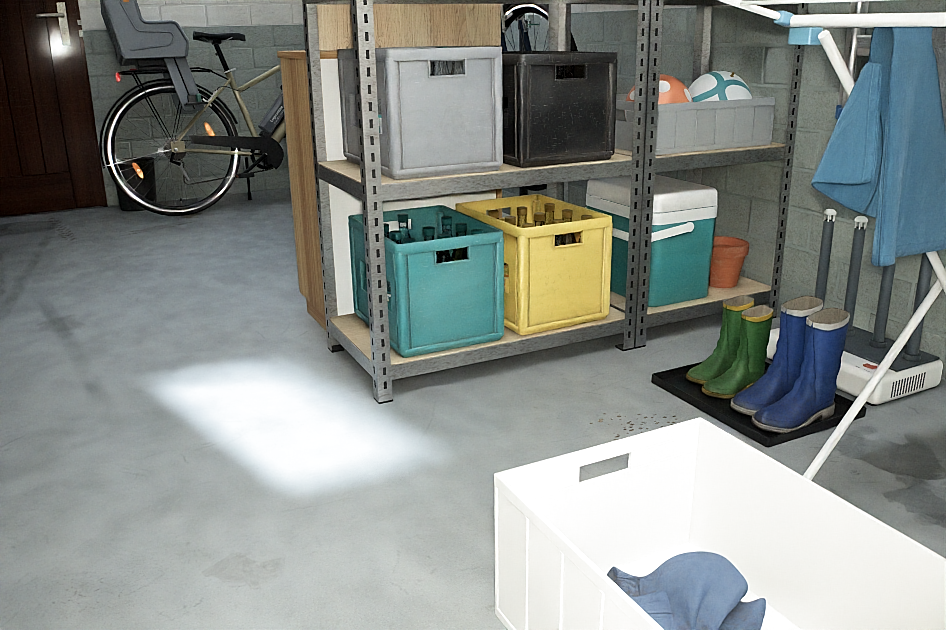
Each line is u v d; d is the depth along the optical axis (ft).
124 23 12.786
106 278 10.500
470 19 7.774
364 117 6.006
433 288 6.769
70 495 5.450
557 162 6.962
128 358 7.823
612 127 7.092
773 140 8.299
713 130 7.680
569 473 4.194
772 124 7.997
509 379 7.204
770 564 4.177
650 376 7.208
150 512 5.248
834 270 7.868
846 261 7.729
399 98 6.187
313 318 8.851
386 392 6.756
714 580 4.102
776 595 4.169
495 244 6.878
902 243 4.043
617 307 8.020
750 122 7.868
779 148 7.946
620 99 8.474
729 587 4.062
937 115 3.867
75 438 6.245
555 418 6.459
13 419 6.573
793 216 8.230
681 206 7.739
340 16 7.225
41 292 9.963
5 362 7.769
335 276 7.932
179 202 15.352
